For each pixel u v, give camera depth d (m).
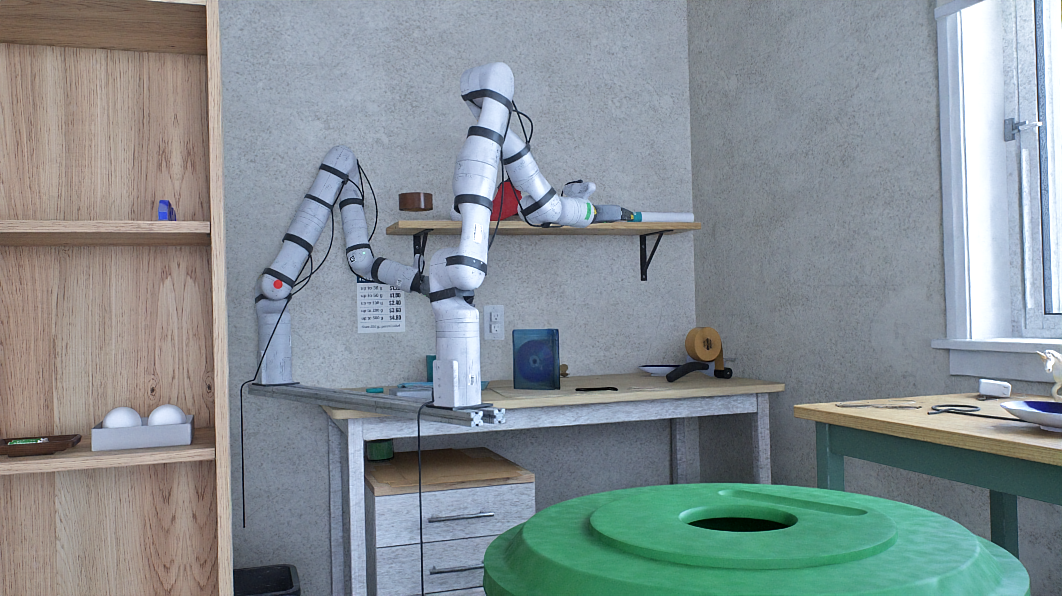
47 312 1.569
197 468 1.642
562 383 2.739
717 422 3.049
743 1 2.839
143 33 1.522
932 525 0.999
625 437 3.084
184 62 1.648
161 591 1.618
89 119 1.596
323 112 2.781
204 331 1.650
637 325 3.107
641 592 0.809
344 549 2.775
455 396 1.821
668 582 0.817
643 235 3.086
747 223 2.844
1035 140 1.959
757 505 1.078
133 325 1.612
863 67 2.305
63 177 1.581
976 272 1.990
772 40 2.691
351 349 2.794
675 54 3.175
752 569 0.851
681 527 0.979
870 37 2.278
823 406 1.636
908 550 0.902
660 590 0.802
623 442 3.082
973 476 1.302
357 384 2.798
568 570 0.872
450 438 2.889
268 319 2.553
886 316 2.243
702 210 3.117
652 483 3.114
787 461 2.662
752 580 0.817
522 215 2.097
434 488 2.252
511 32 2.982
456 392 1.824
